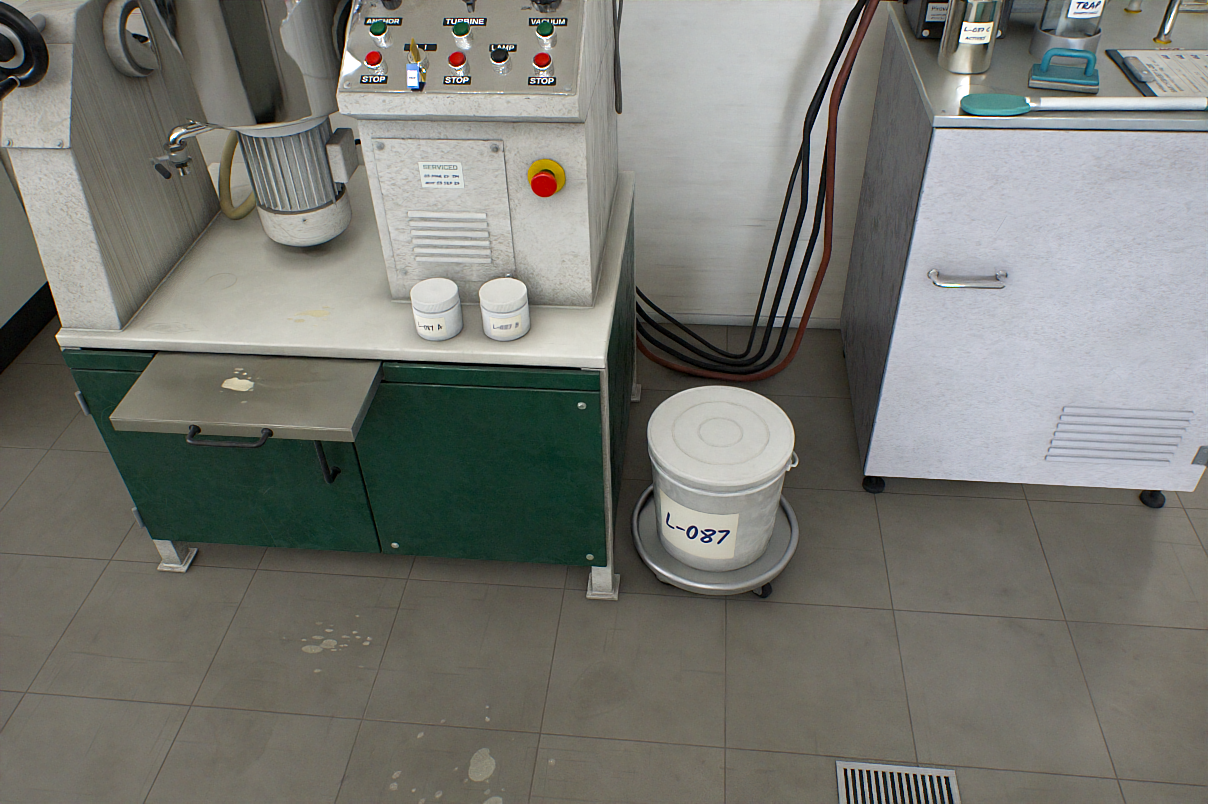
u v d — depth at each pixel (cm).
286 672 184.9
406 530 188.5
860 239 226.3
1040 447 198.7
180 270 182.4
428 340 162.6
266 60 148.1
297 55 149.8
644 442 231.9
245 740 174.0
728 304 264.8
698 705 176.7
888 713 174.2
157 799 165.9
